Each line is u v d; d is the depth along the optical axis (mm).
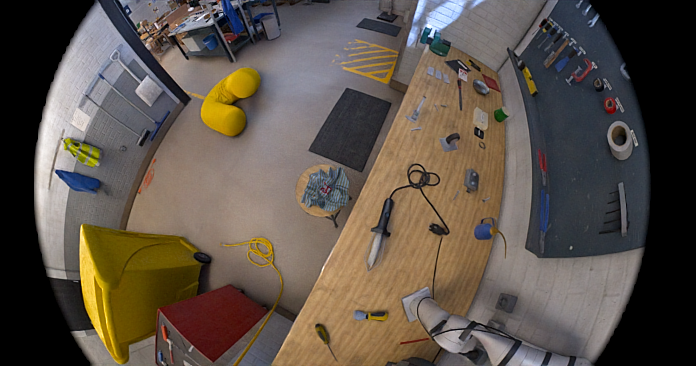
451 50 1099
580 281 150
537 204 410
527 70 586
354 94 2003
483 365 313
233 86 1672
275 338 906
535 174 439
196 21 1581
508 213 667
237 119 1674
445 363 490
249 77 1666
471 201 750
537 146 477
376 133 1851
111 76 615
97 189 889
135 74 968
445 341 318
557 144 401
